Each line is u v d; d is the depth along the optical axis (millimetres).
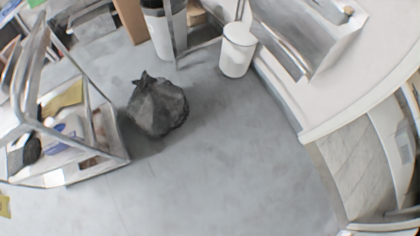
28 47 268
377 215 449
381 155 759
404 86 359
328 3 399
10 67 292
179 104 903
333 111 649
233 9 1156
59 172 808
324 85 667
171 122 891
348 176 785
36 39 413
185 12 1039
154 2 1108
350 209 633
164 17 959
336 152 906
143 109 852
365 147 859
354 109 496
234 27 970
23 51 251
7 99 291
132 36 1399
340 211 659
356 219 555
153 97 827
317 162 901
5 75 264
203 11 1498
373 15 260
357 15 330
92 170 827
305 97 841
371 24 288
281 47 566
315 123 813
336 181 795
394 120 686
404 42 153
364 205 592
